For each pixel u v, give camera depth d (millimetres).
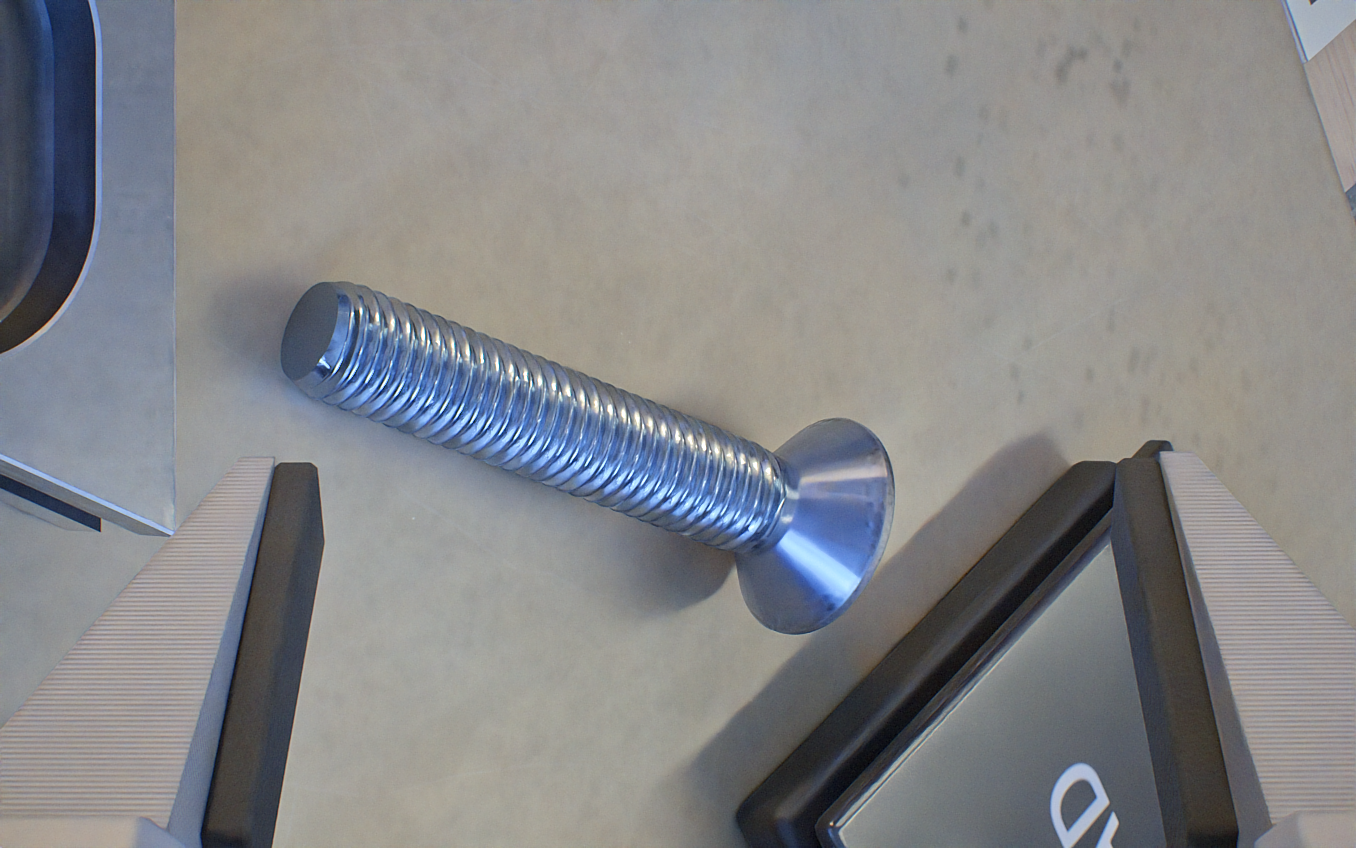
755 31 325
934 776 321
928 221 343
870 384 337
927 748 320
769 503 303
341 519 288
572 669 307
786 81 328
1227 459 381
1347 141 855
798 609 309
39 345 243
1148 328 370
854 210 335
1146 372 370
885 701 329
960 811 324
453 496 297
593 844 309
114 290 248
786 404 328
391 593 292
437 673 296
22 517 264
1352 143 856
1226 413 381
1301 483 392
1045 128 357
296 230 284
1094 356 363
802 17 330
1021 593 342
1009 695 329
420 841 294
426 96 295
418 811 294
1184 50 375
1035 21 356
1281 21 389
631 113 313
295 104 284
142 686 118
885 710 328
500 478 301
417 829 294
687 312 318
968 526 348
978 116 349
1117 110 366
